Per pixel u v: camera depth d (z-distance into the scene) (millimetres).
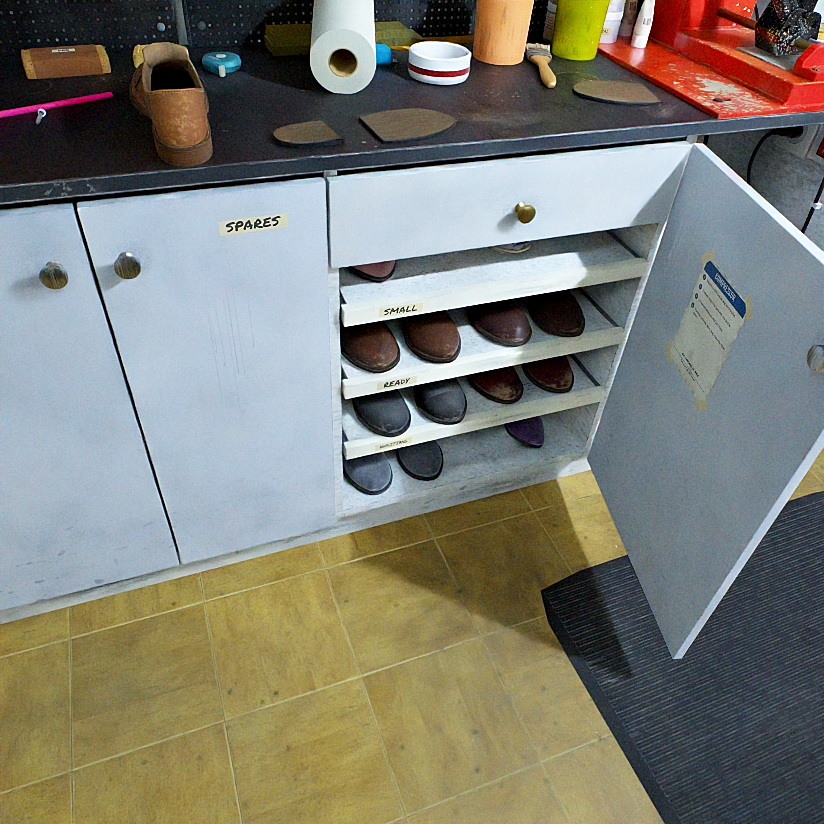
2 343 832
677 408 1093
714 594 1013
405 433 1225
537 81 1073
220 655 1235
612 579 1399
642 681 1240
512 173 932
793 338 819
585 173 975
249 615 1297
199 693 1183
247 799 1065
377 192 878
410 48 1034
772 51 1090
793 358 820
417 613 1321
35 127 829
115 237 796
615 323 1273
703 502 1031
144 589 1325
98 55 964
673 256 1083
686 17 1193
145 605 1300
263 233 859
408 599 1343
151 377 941
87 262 804
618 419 1312
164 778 1080
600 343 1244
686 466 1074
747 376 910
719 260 961
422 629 1297
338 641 1269
